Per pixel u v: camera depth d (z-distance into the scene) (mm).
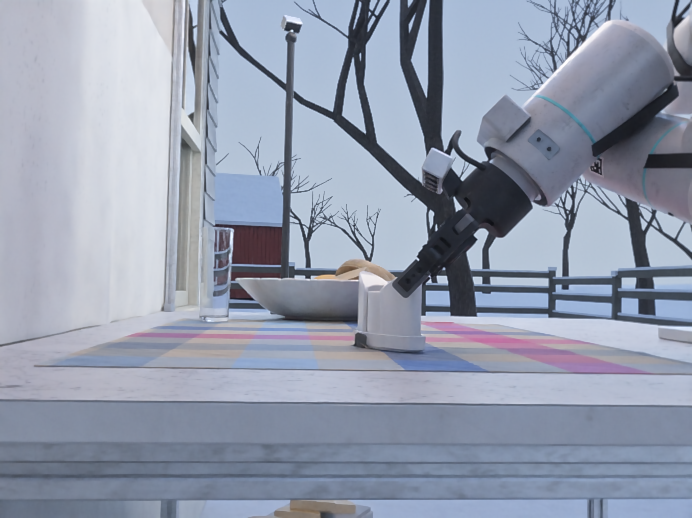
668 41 945
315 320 1275
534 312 12785
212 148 2955
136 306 1297
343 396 429
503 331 1094
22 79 742
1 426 391
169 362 579
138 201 1296
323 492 414
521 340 910
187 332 918
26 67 752
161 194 1509
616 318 10278
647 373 578
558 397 444
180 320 1193
